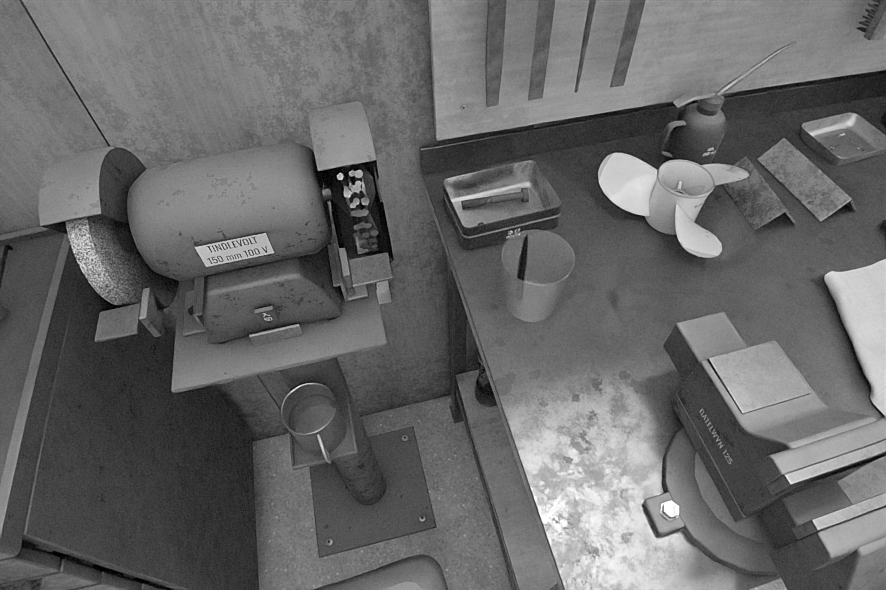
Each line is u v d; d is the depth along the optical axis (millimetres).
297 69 659
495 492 1141
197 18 580
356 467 1100
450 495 1344
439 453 1413
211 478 983
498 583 1214
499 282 690
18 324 604
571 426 566
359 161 485
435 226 950
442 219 764
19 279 648
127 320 504
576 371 607
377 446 1421
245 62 634
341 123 498
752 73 789
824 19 738
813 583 381
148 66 607
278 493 1356
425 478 1372
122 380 735
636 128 857
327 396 782
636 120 843
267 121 705
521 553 1063
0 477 490
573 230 744
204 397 1043
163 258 504
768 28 729
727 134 873
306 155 527
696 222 748
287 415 756
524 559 1056
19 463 495
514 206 773
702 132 752
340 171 546
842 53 799
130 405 742
